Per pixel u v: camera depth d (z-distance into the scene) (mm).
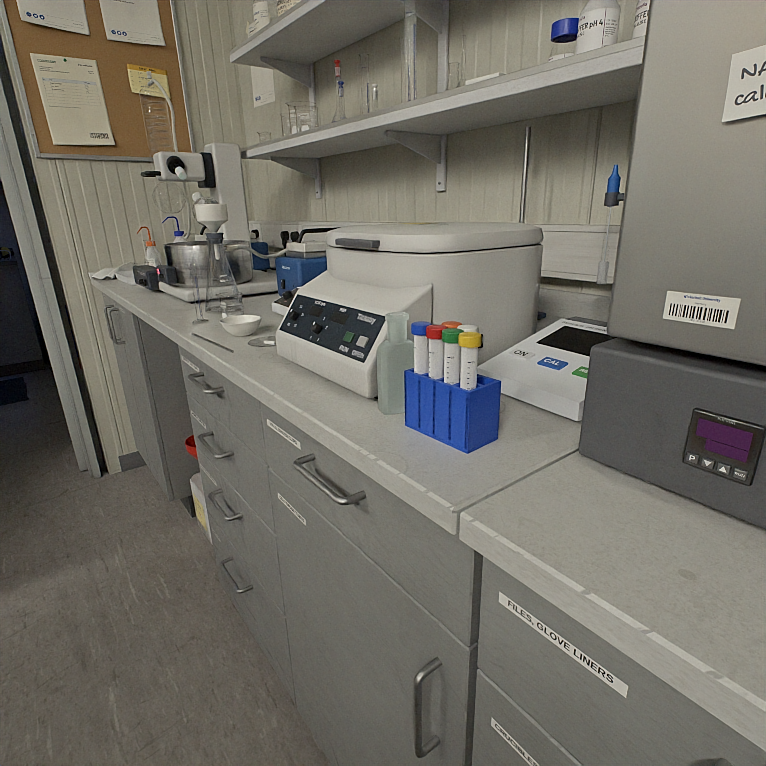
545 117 1068
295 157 1761
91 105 1877
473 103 911
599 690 375
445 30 1214
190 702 1209
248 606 1227
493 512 415
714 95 329
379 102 1483
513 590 428
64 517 1961
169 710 1190
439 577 516
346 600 726
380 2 1205
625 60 688
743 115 316
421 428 561
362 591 675
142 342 1664
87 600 1536
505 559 383
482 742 521
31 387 3461
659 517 403
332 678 851
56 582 1614
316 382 737
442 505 433
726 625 299
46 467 2355
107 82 1890
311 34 1414
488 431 528
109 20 1846
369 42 1459
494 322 732
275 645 1104
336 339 692
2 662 1328
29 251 1968
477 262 677
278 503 871
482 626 475
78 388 2107
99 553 1748
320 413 624
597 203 1019
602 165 994
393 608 613
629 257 398
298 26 1351
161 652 1348
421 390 545
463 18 1179
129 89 1938
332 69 1631
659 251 379
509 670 457
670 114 352
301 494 774
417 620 572
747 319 343
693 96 339
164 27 1956
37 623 1453
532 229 739
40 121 1800
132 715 1180
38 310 2038
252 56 1603
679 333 381
